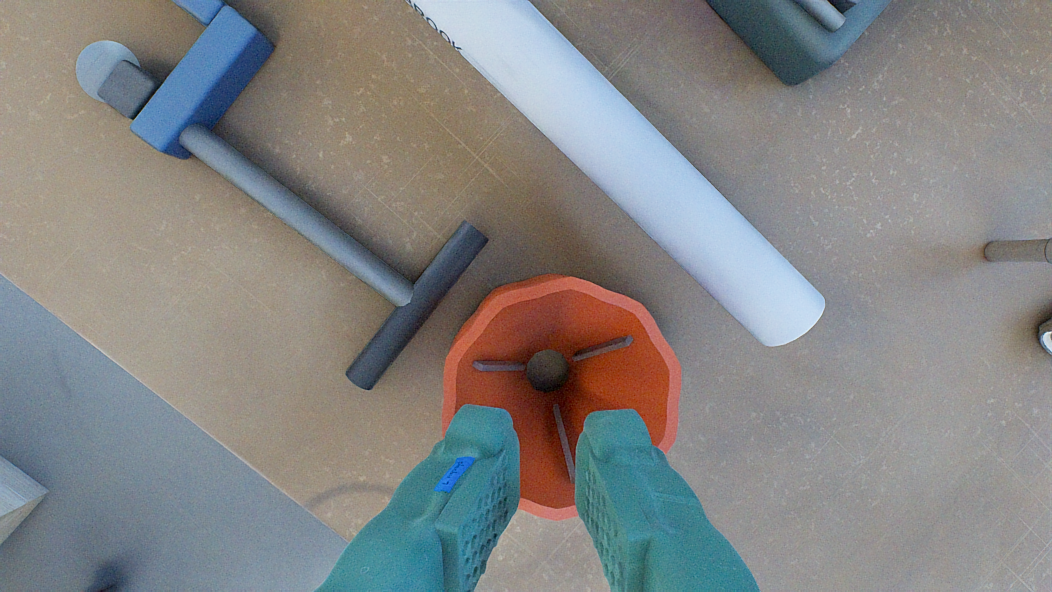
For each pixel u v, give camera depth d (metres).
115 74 0.166
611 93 0.149
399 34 0.188
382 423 0.198
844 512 0.222
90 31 0.178
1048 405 0.228
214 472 1.110
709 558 0.087
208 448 1.104
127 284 0.185
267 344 0.192
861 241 0.213
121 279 0.185
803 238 0.210
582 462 0.120
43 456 1.071
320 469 0.197
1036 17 0.214
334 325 0.194
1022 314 0.223
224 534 1.122
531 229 0.199
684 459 0.212
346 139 0.189
